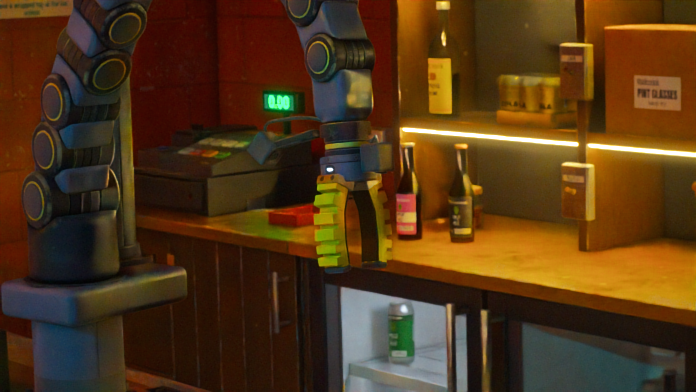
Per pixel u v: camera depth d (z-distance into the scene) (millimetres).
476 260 4048
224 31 5572
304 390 4487
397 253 4172
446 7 4477
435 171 4651
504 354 3901
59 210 1929
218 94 5626
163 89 5493
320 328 4389
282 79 5373
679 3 4165
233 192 4874
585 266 3933
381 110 5041
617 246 4179
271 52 5400
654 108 3928
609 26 4091
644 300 3541
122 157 2049
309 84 5276
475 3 4686
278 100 5047
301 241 4383
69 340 1942
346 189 1604
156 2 5449
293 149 5005
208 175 4849
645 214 4225
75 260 1931
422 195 4630
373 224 1632
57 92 1897
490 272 3895
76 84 1880
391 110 5008
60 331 1941
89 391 1952
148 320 4967
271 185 4955
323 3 1609
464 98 4695
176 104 5528
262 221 4726
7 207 5183
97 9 1847
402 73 4551
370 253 1635
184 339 4840
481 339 3863
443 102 4484
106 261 1951
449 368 3952
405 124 4544
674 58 3872
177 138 5148
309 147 5041
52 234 1929
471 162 4730
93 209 1958
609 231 4149
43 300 1929
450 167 4684
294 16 1627
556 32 4476
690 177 4196
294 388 4486
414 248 4234
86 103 1897
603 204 4128
